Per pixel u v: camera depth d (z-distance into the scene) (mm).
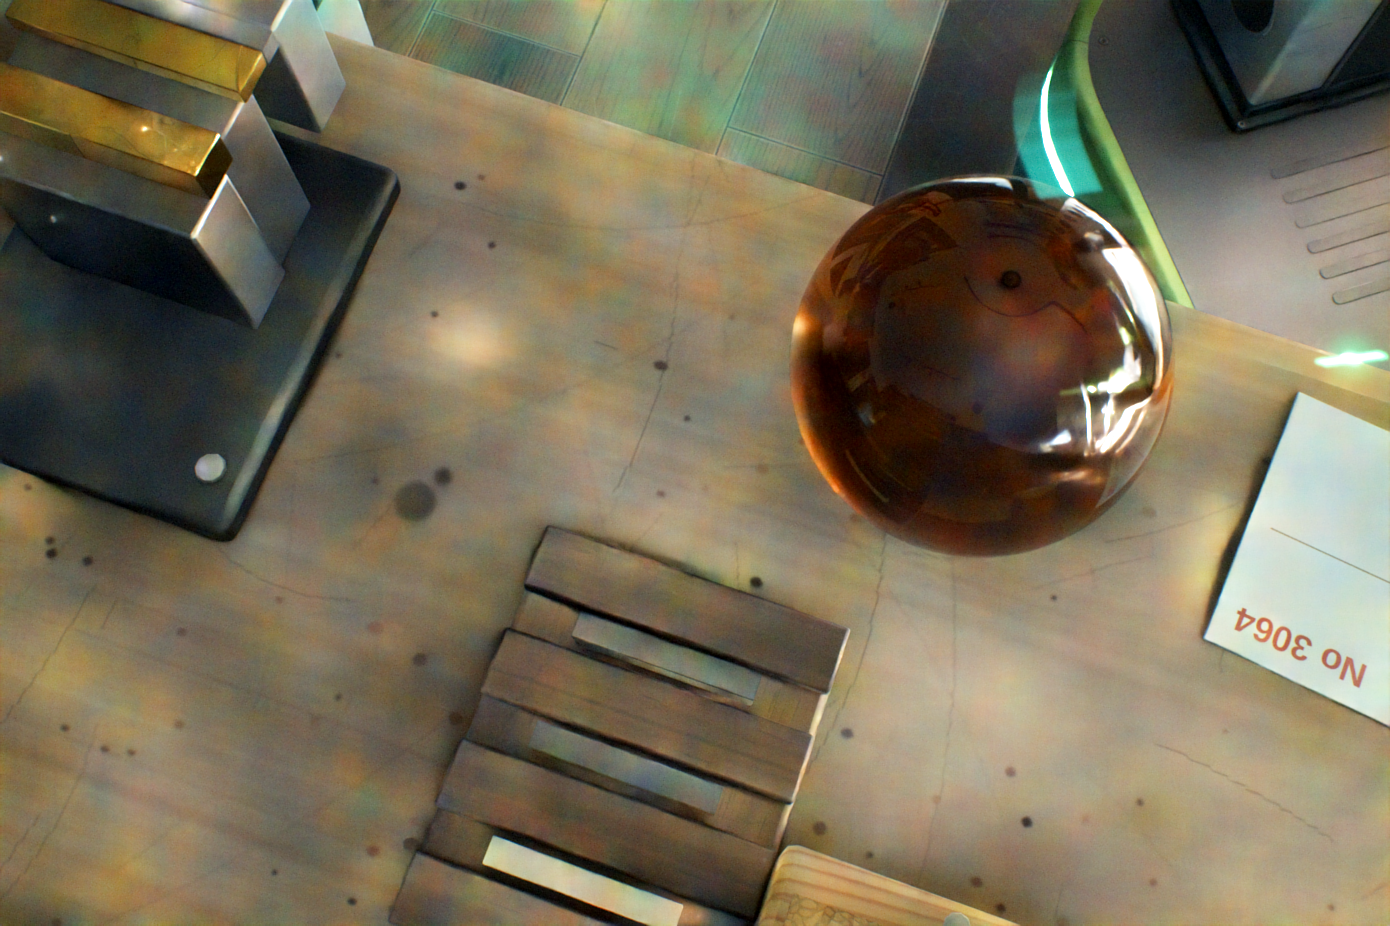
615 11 1468
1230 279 1100
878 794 360
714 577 377
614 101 1434
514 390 392
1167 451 392
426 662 368
